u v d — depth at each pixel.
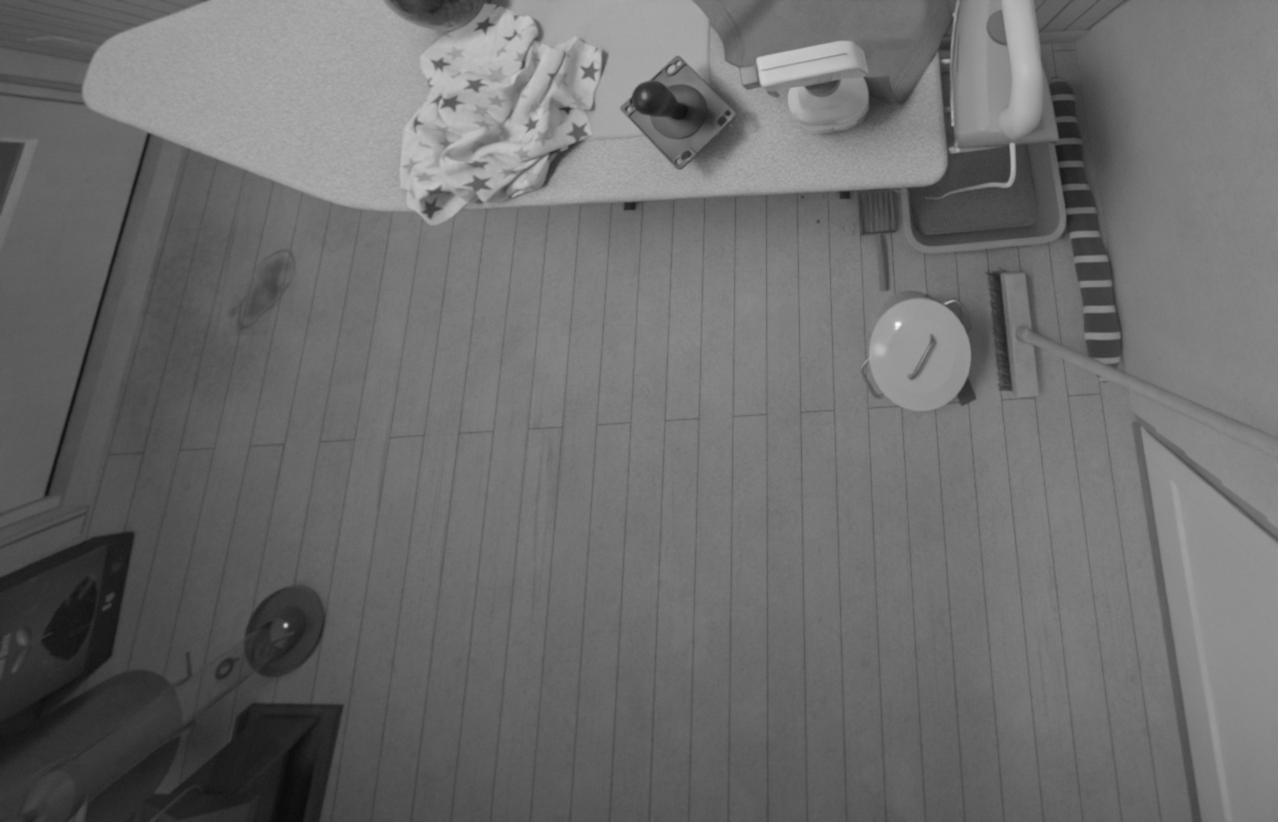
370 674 1.168
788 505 1.252
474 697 1.160
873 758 1.139
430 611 1.197
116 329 1.335
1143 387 0.862
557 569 1.218
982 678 1.175
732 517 1.246
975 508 1.254
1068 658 1.184
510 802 1.117
